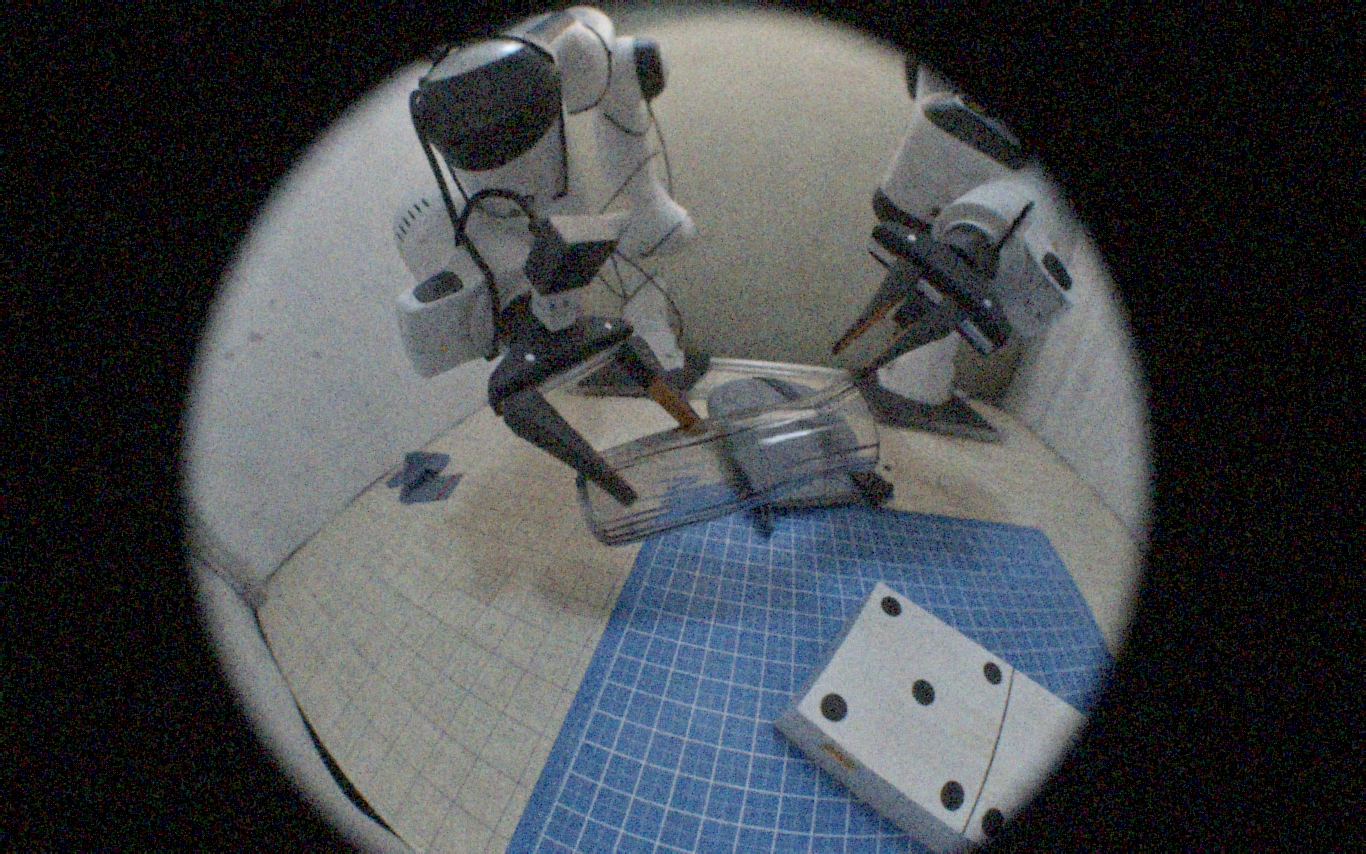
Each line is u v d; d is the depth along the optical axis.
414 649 0.229
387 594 0.278
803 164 0.497
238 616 0.175
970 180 0.128
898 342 0.163
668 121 0.502
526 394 0.162
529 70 0.081
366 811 0.381
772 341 0.810
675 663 0.227
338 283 0.324
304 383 0.320
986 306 0.133
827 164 0.479
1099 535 0.236
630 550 0.332
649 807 0.141
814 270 0.654
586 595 0.286
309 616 0.237
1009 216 0.103
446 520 0.383
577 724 0.188
